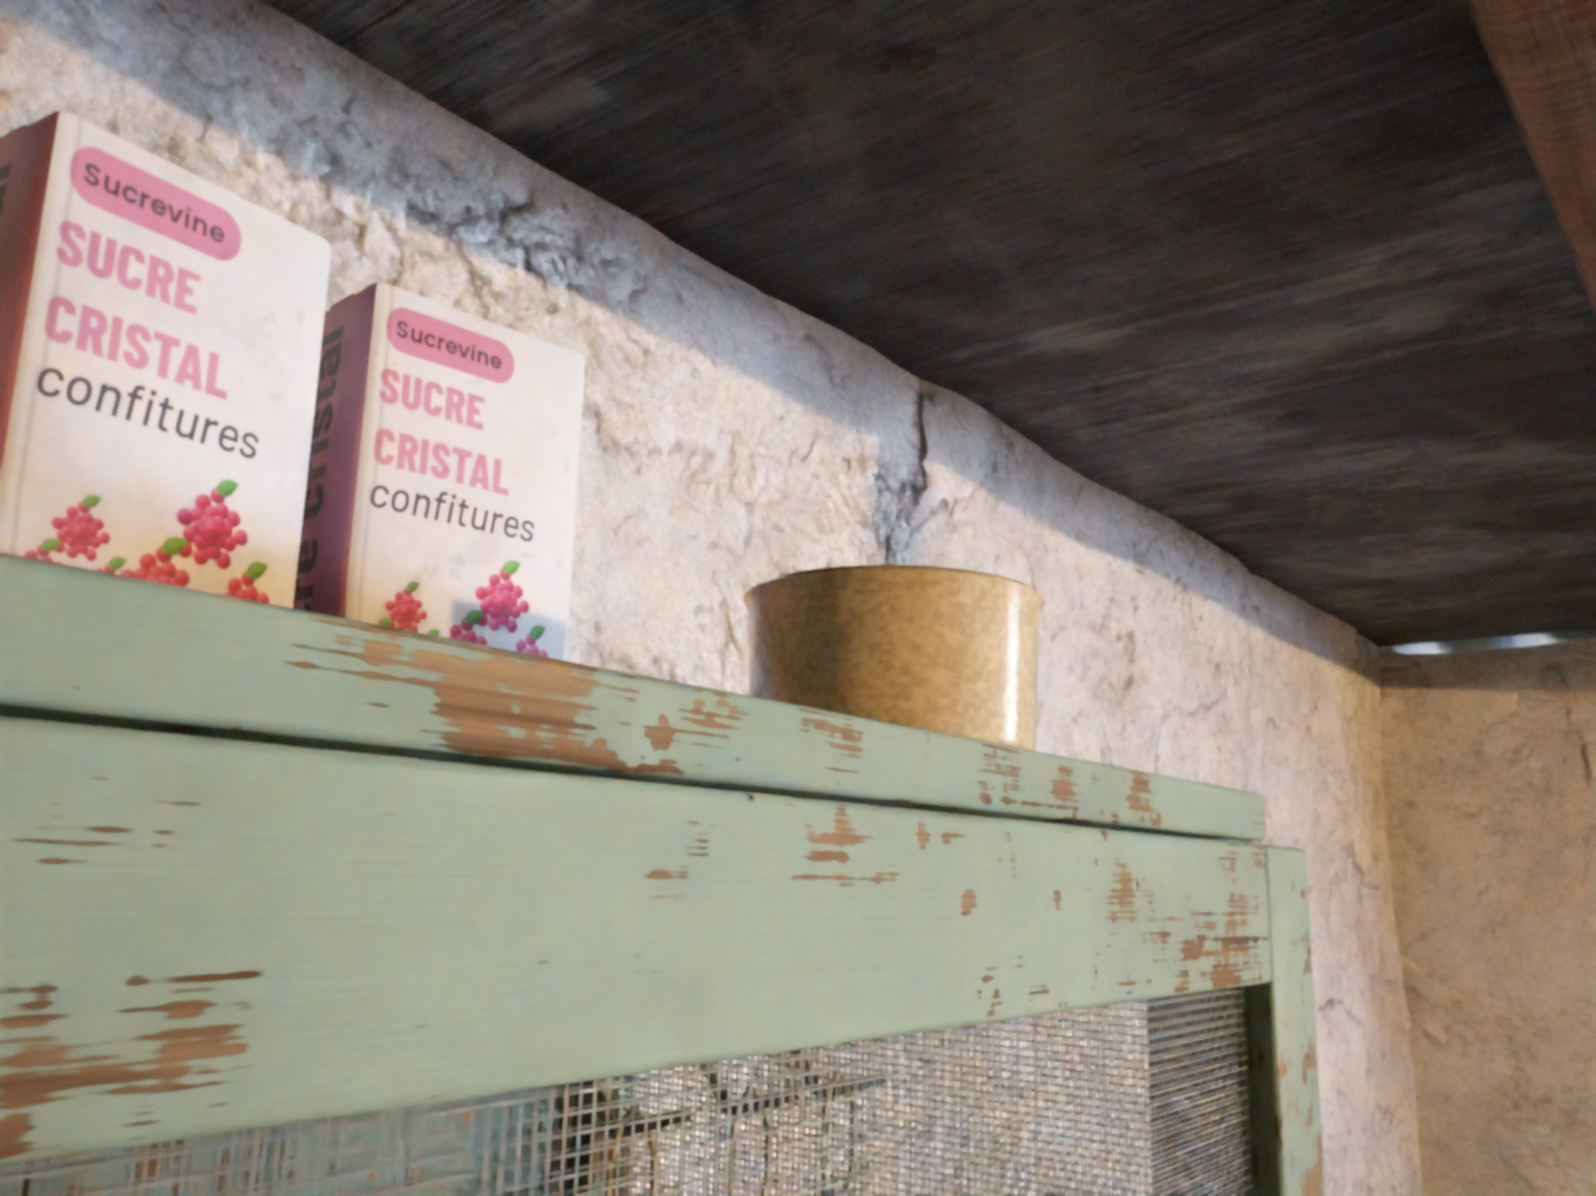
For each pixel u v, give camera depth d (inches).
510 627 18.54
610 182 29.58
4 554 6.08
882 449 38.55
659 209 30.73
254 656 6.98
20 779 5.35
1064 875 12.62
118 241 14.29
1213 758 57.84
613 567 29.30
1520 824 76.41
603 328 29.82
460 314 18.72
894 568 15.14
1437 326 36.06
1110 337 37.30
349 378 17.79
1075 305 35.29
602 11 23.71
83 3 20.98
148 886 5.71
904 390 39.90
